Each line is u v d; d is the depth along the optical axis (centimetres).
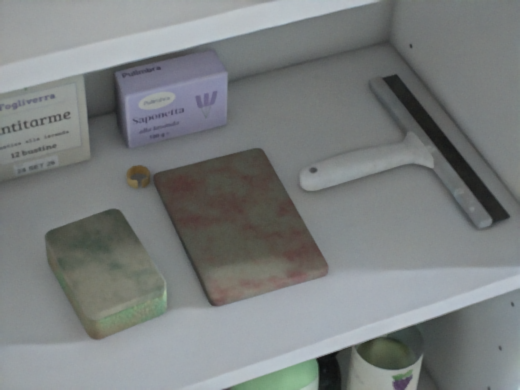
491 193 102.4
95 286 90.5
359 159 102.9
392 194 102.9
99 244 93.4
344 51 116.3
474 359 119.1
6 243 97.5
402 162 104.5
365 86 112.7
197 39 66.2
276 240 97.5
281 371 105.4
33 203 100.7
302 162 105.2
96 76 105.6
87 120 108.1
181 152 105.6
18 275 95.2
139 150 105.6
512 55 97.5
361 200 102.2
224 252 96.4
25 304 93.1
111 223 95.0
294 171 104.4
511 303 108.7
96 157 104.8
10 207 100.3
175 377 88.8
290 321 92.9
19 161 101.4
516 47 96.6
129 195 101.7
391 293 95.2
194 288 94.8
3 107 96.8
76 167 103.9
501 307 110.8
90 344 90.7
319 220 100.4
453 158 105.3
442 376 127.4
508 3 95.9
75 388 87.8
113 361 89.6
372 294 95.0
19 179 102.6
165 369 89.3
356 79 113.3
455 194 102.1
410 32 113.1
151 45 65.2
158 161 104.7
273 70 114.1
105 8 65.7
